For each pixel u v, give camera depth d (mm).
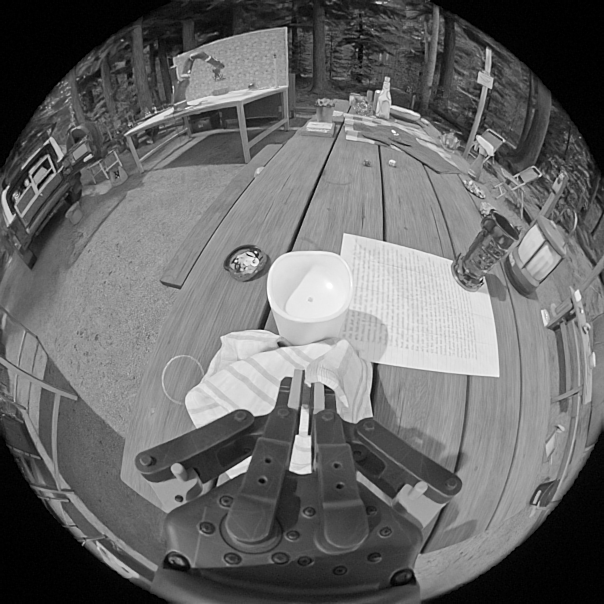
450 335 271
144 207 1704
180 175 1961
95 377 901
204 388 196
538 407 186
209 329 282
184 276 709
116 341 1031
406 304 297
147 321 1102
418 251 348
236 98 1376
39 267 1507
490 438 187
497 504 114
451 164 587
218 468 72
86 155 1343
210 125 2794
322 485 52
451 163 598
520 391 217
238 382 200
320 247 349
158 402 229
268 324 286
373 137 609
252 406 196
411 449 68
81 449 619
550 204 998
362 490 53
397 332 277
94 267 1349
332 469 58
